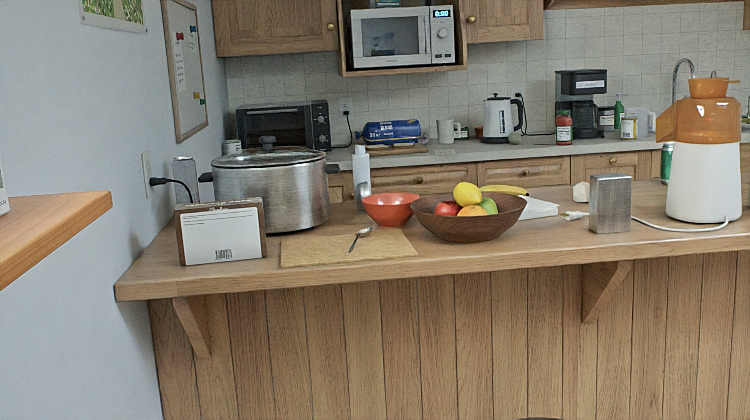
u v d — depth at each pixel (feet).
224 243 4.891
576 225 5.376
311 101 11.383
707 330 5.913
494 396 5.852
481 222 4.844
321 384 5.681
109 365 4.364
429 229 5.097
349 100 11.959
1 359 2.919
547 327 5.764
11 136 3.181
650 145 10.555
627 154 10.689
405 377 5.738
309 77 11.831
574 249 4.798
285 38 10.637
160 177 6.210
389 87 11.994
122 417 4.548
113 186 4.744
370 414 5.779
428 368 5.740
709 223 5.210
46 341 3.408
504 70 12.119
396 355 5.689
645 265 5.730
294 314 5.532
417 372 5.739
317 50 10.720
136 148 5.438
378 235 5.335
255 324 5.519
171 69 6.871
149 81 6.048
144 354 5.218
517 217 5.028
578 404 5.945
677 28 12.250
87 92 4.329
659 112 12.544
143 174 5.596
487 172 10.566
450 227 4.916
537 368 5.835
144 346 5.236
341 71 10.823
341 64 10.658
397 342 5.665
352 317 5.583
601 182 5.006
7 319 3.004
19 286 3.150
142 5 5.966
